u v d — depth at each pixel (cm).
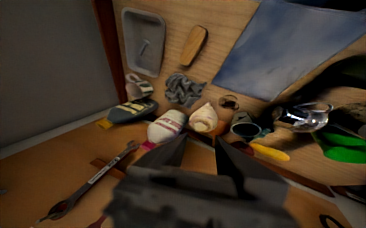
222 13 19.9
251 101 29.7
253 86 25.9
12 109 25.3
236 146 41.7
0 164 24.0
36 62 24.2
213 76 28.8
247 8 18.4
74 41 27.4
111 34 29.3
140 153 34.6
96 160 27.9
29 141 30.6
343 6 32.8
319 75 20.8
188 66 29.5
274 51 20.5
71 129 37.1
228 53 23.9
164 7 22.5
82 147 31.7
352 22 15.3
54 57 26.1
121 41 31.9
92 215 21.0
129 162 31.4
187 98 34.6
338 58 18.4
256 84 25.5
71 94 34.1
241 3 18.2
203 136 49.1
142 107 38.4
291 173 43.1
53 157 27.7
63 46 26.3
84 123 40.7
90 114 44.7
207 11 20.5
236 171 5.9
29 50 22.4
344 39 16.5
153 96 44.0
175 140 9.9
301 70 20.9
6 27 18.9
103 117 44.2
